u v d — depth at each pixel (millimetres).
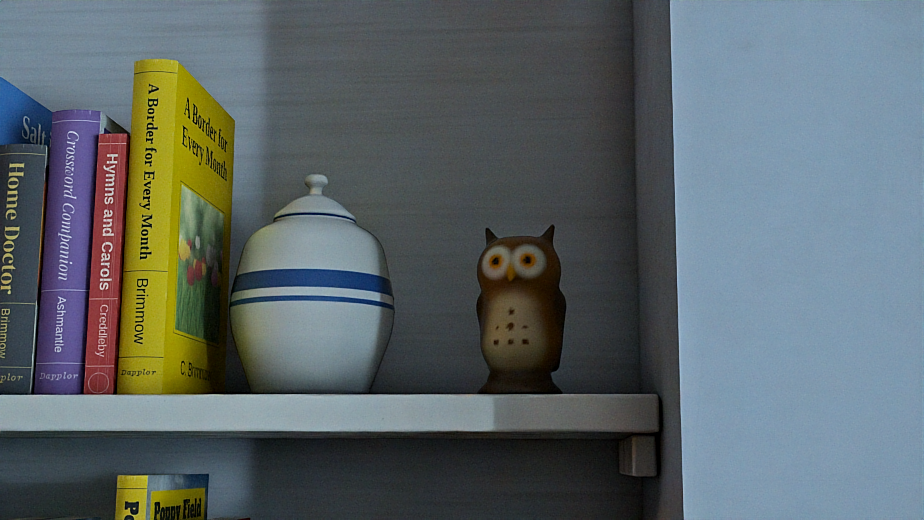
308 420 827
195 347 944
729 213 707
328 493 1056
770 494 678
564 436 943
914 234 696
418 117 1109
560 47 1109
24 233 887
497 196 1090
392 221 1094
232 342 1086
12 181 893
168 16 1147
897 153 705
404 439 1058
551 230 942
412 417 822
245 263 938
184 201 920
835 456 678
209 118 988
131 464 1075
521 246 922
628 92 1096
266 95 1125
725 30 727
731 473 681
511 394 821
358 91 1118
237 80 1130
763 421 685
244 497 1061
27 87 1146
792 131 713
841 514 673
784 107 715
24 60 1151
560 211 1082
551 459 1045
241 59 1133
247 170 1114
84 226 889
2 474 1083
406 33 1124
